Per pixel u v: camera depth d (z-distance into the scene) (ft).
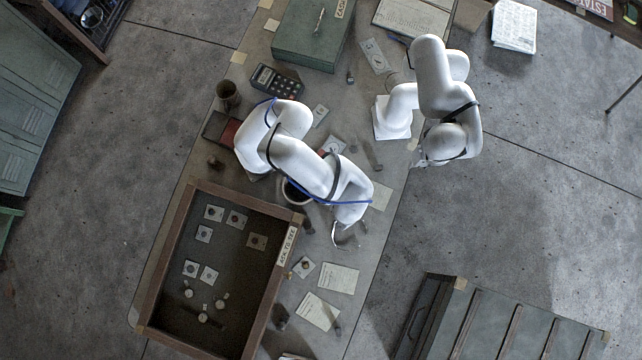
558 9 7.354
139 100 7.387
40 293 6.751
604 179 6.607
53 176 7.194
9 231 7.027
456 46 7.268
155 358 6.436
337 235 4.305
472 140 2.536
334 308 4.151
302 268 4.249
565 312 6.193
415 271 6.516
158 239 4.396
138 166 7.126
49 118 6.941
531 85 7.043
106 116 7.367
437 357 4.672
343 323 4.120
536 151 6.790
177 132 7.210
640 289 6.142
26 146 6.563
